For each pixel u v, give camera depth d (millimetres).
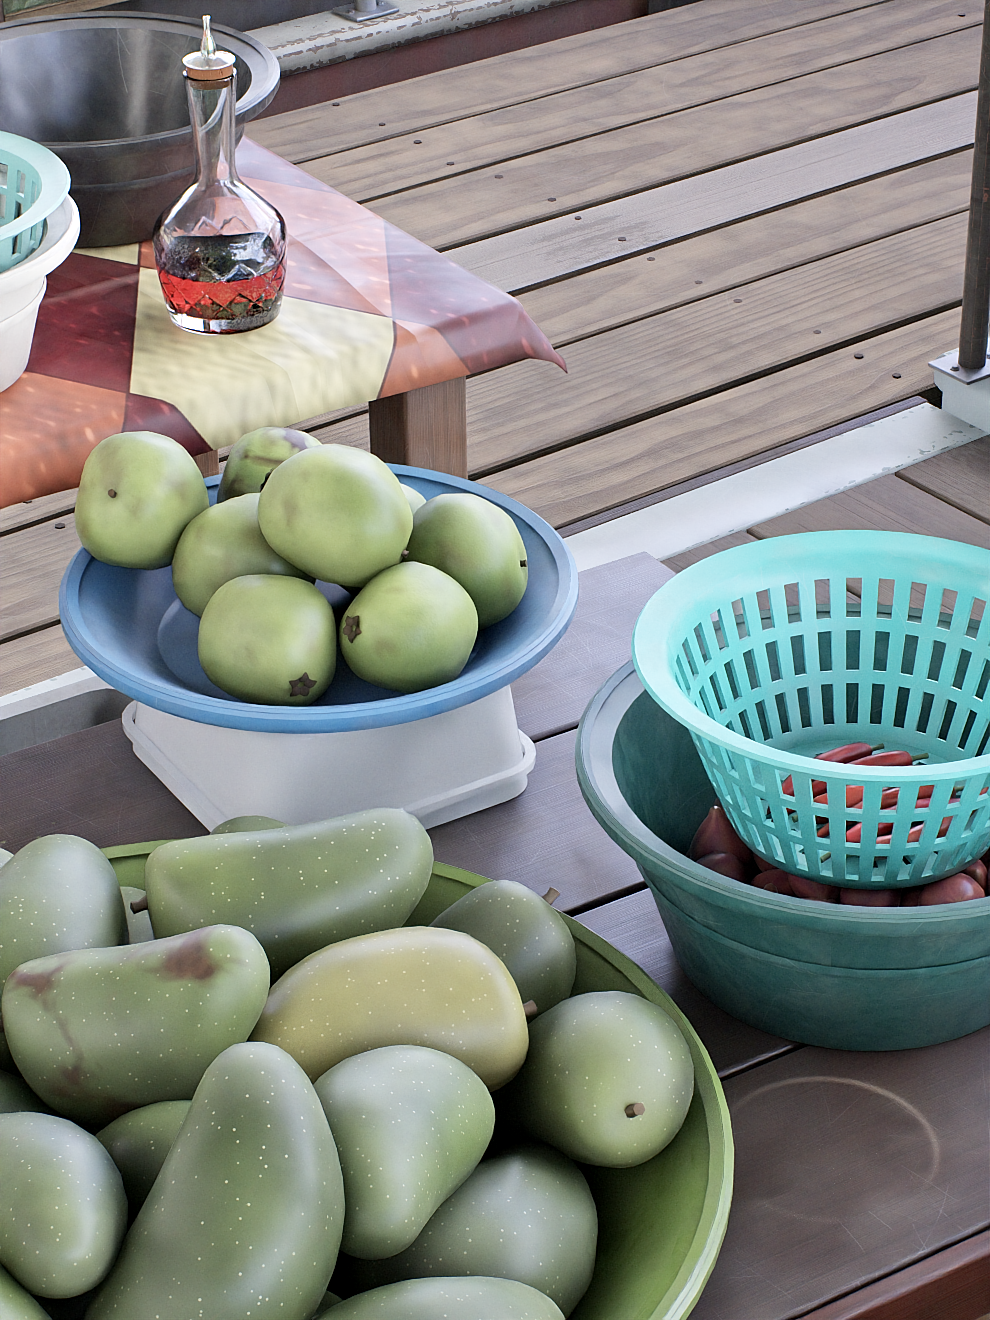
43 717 1933
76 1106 1098
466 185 3178
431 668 1334
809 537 1332
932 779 1166
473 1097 1088
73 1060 1092
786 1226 1170
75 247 1656
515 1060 1131
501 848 1392
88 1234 994
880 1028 1245
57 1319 1041
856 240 3047
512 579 1379
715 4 3666
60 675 2238
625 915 1346
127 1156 1064
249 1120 1009
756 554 1321
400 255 1647
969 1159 1202
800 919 1178
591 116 3349
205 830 1407
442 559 1371
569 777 1442
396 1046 1096
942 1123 1221
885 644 1371
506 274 2985
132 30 1755
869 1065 1253
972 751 1315
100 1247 997
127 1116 1085
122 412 1487
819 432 2678
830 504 2565
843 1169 1198
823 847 1225
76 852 1196
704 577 1304
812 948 1210
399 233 1673
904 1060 1256
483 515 1381
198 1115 1019
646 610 1278
